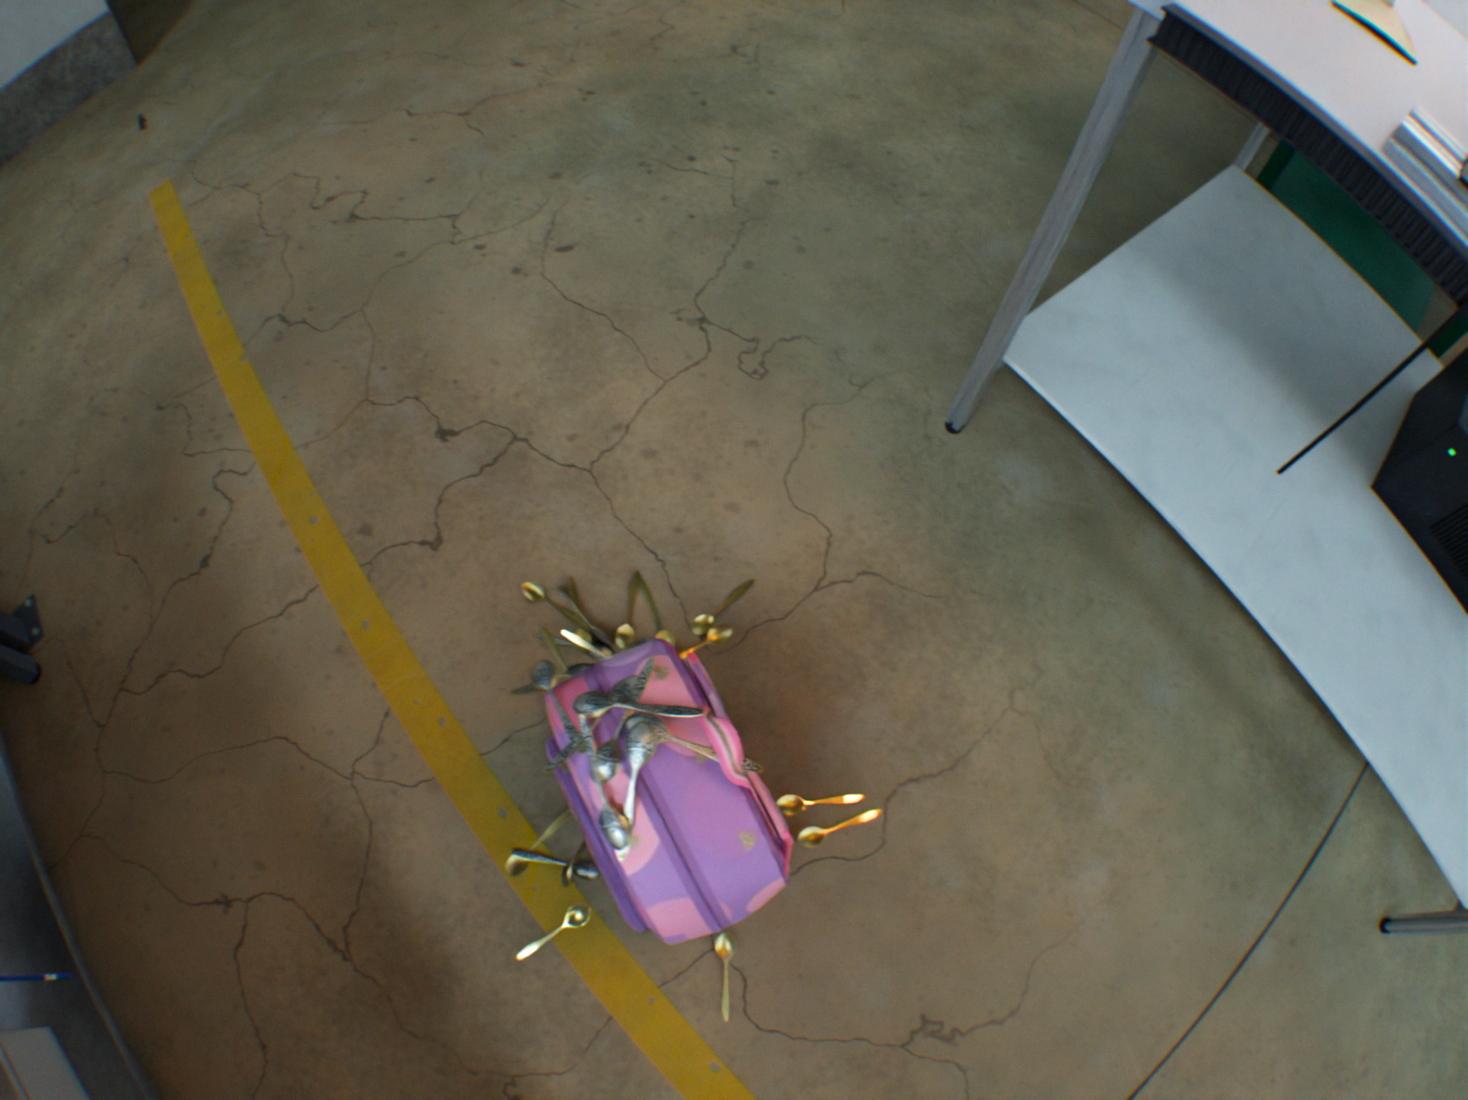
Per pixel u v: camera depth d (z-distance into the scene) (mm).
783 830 720
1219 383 1153
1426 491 974
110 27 1784
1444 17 774
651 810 686
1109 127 708
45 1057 638
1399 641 968
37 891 783
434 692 1143
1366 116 490
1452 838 829
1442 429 905
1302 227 1364
